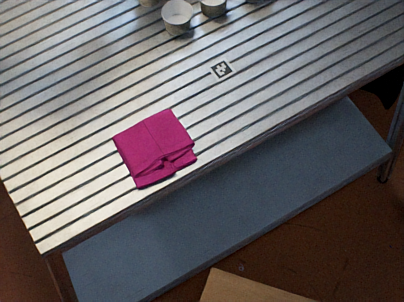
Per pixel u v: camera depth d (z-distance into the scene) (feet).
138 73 7.547
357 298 9.221
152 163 6.961
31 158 7.078
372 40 7.729
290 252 9.535
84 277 8.566
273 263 9.464
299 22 7.851
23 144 7.154
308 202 9.047
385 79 9.936
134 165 6.956
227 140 7.155
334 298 9.226
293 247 9.568
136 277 8.563
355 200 9.885
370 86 10.232
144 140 7.070
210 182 9.155
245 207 8.986
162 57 7.679
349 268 9.418
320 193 9.067
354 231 9.666
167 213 8.956
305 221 9.744
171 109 7.266
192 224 8.883
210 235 8.812
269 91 7.426
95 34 7.797
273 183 9.140
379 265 9.431
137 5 7.993
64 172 7.001
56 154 7.143
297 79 7.494
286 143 9.414
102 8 7.969
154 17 7.900
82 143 7.153
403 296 9.223
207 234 8.819
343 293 9.256
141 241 8.782
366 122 9.555
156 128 7.134
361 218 9.756
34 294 9.283
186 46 7.707
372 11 7.921
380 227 9.689
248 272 9.409
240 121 7.258
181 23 7.601
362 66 7.567
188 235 8.815
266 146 9.395
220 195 9.067
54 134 7.205
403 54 7.644
